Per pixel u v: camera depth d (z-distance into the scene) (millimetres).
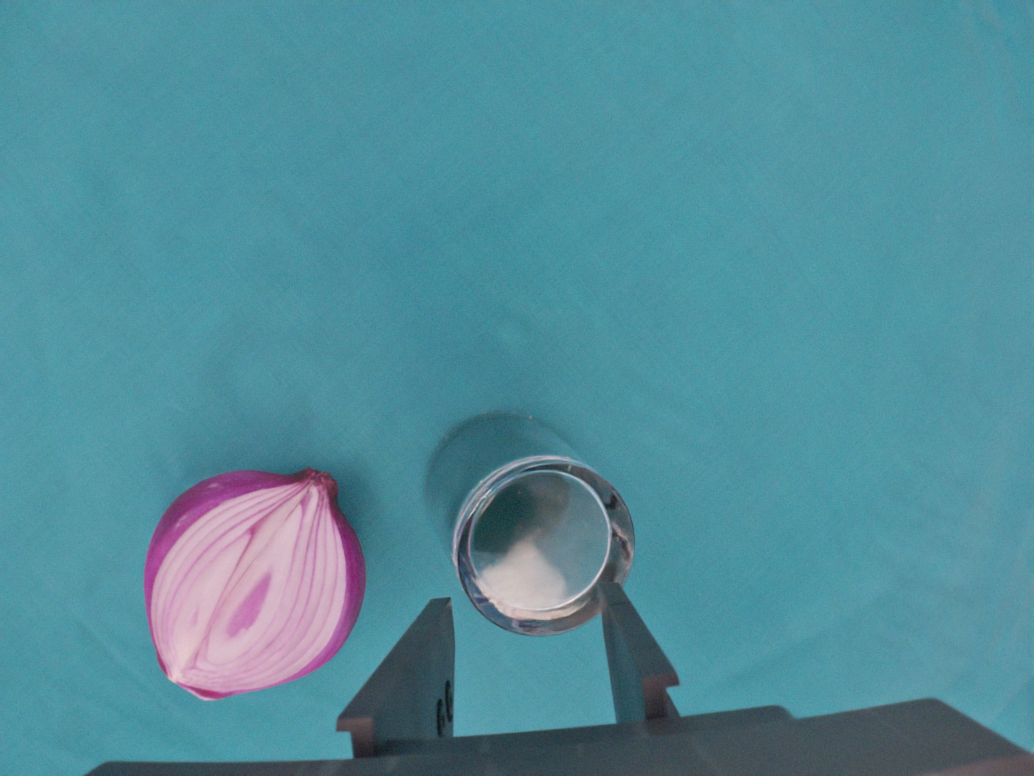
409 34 261
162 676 267
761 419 298
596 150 277
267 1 252
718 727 85
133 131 248
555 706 295
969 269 310
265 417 265
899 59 295
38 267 247
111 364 254
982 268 311
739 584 304
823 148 292
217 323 260
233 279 259
